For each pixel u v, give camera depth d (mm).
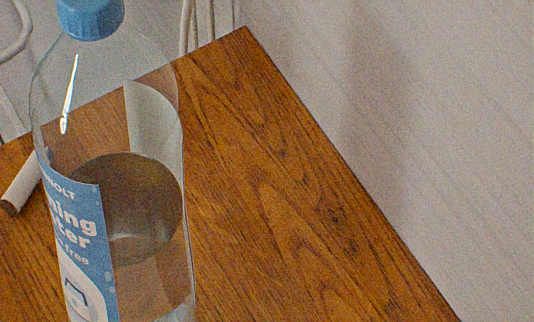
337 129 907
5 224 887
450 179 779
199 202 895
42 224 887
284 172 909
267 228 882
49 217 890
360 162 892
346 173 908
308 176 907
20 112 1998
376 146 858
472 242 783
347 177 906
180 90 955
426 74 759
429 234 833
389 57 794
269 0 934
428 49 746
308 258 867
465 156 752
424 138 791
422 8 735
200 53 976
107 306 745
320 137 927
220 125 935
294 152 920
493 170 728
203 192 900
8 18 1819
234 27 1019
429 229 831
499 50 677
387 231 878
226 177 908
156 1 1176
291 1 899
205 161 916
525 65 659
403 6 754
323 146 922
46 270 865
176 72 966
